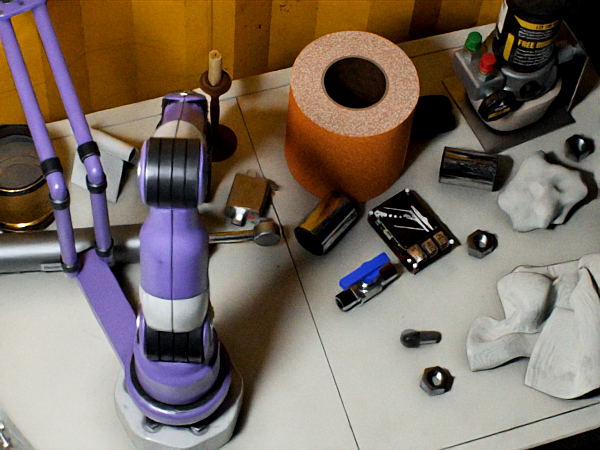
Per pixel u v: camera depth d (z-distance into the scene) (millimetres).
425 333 1754
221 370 1622
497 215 1862
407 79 1772
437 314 1787
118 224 1824
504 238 1846
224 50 2041
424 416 1719
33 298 1766
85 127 1546
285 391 1725
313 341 1759
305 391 1726
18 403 1697
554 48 1854
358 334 1767
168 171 1321
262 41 2101
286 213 1846
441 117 1901
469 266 1823
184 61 2036
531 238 1848
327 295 1791
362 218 1849
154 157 1323
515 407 1730
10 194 1720
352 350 1756
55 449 1671
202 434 1640
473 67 1830
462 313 1789
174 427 1644
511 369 1755
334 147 1753
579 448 1861
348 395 1727
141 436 1636
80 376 1719
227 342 1752
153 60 2048
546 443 1714
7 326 1746
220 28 1994
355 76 1818
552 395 1736
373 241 1833
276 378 1732
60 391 1708
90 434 1683
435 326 1778
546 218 1821
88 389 1711
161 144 1332
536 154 1863
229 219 1837
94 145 1539
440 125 1904
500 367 1756
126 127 1897
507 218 1861
